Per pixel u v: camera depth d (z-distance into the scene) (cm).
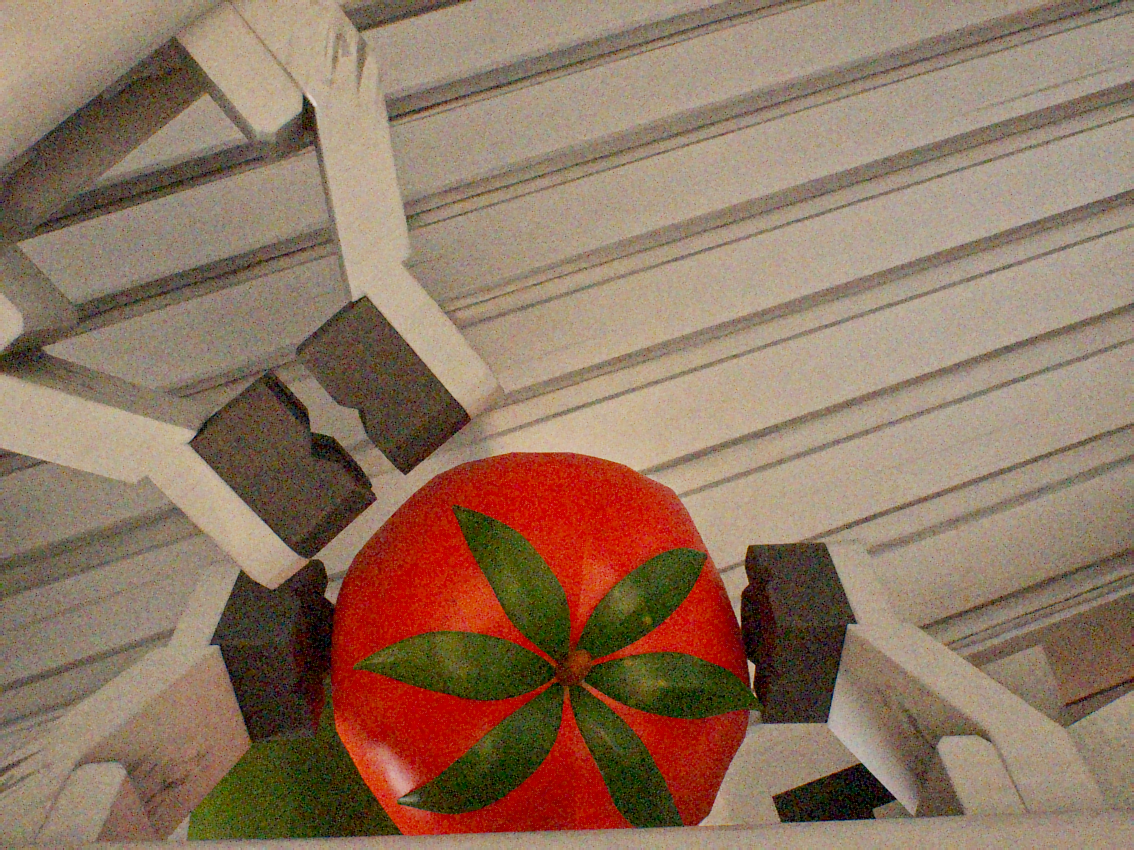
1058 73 26.4
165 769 10.0
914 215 25.5
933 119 26.1
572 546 10.9
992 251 26.7
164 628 23.1
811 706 11.1
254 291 24.7
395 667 10.2
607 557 10.8
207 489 8.8
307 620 11.5
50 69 7.3
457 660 10.1
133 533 24.7
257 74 8.3
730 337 26.0
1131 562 25.3
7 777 8.7
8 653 22.9
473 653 10.1
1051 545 24.1
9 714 23.8
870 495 24.2
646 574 10.7
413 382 9.2
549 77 27.2
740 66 26.2
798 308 25.8
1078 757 8.6
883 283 26.4
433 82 25.9
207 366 24.3
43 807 8.4
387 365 9.1
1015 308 25.2
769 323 26.1
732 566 23.8
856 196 26.9
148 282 24.8
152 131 10.1
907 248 25.4
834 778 22.9
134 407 8.8
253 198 25.1
